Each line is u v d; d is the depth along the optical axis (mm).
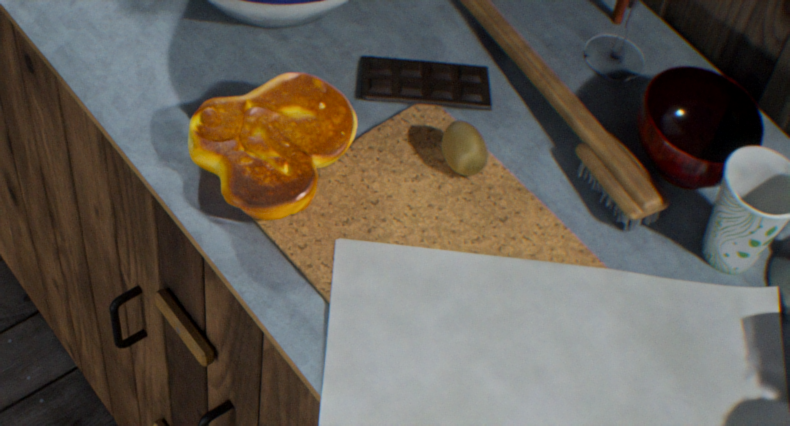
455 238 1088
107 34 1245
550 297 1049
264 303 1070
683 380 1001
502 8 1238
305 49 1219
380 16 1238
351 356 1033
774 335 1018
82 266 1668
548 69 1152
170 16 1254
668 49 1200
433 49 1211
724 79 1082
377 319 1048
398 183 1122
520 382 1009
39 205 1715
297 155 1086
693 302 1042
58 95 1352
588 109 1162
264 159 1092
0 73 1531
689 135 1121
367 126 1164
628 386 1002
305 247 1092
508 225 1092
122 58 1227
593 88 1176
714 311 1036
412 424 997
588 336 1027
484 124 1158
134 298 1504
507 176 1120
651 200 1048
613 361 1015
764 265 1059
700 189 1106
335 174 1131
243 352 1225
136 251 1389
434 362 1024
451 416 997
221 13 1252
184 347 1411
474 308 1048
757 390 993
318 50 1218
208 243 1105
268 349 1152
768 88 1129
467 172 1102
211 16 1250
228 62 1216
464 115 1165
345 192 1120
